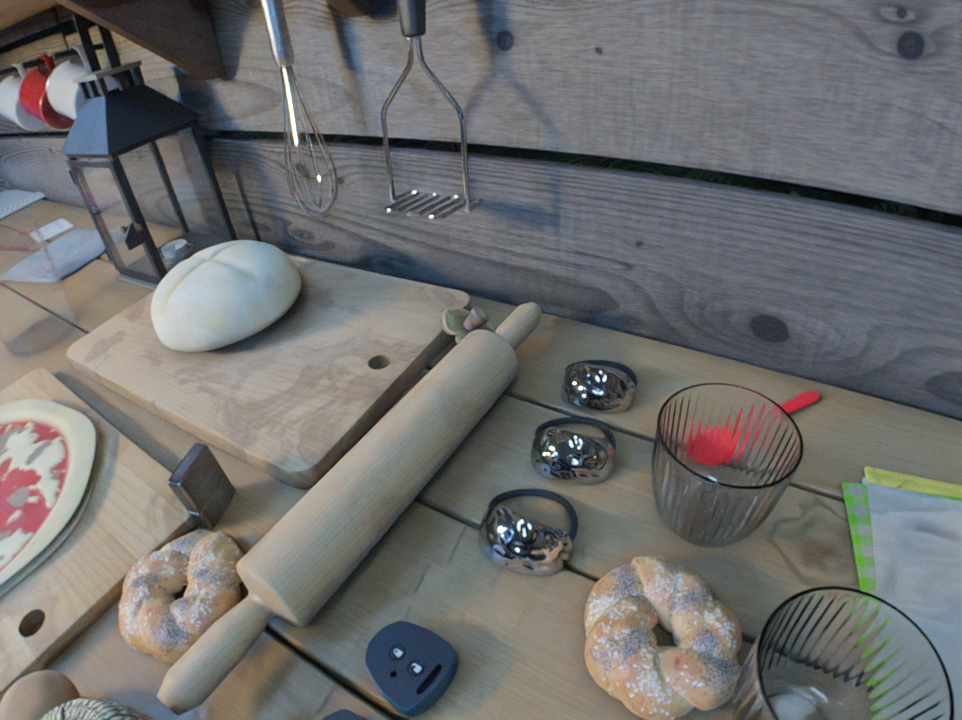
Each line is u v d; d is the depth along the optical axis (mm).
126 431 469
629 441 412
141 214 618
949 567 290
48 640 293
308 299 584
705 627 267
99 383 532
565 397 450
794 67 334
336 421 427
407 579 336
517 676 282
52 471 405
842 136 342
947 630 260
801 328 439
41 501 380
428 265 631
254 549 303
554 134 458
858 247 378
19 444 432
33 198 1151
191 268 516
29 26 791
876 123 325
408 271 655
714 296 467
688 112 390
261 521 380
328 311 560
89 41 570
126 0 481
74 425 441
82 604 314
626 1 365
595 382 431
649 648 261
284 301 522
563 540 329
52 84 668
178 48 550
